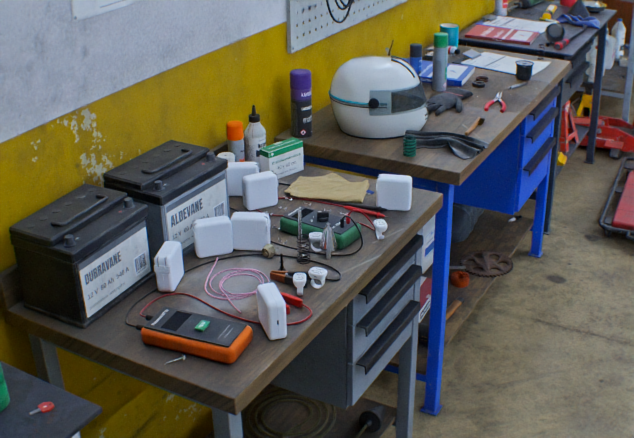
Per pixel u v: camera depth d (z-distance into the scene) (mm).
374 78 2482
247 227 1910
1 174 1666
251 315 1696
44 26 1685
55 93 1756
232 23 2283
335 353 2020
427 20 3506
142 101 2020
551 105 3358
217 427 1557
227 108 2347
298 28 2569
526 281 3506
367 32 3027
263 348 1592
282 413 2520
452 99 2832
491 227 3607
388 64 2513
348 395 2057
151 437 2326
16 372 1515
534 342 3103
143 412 2270
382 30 3135
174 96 2126
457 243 3482
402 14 3268
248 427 2461
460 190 3274
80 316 1640
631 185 4097
